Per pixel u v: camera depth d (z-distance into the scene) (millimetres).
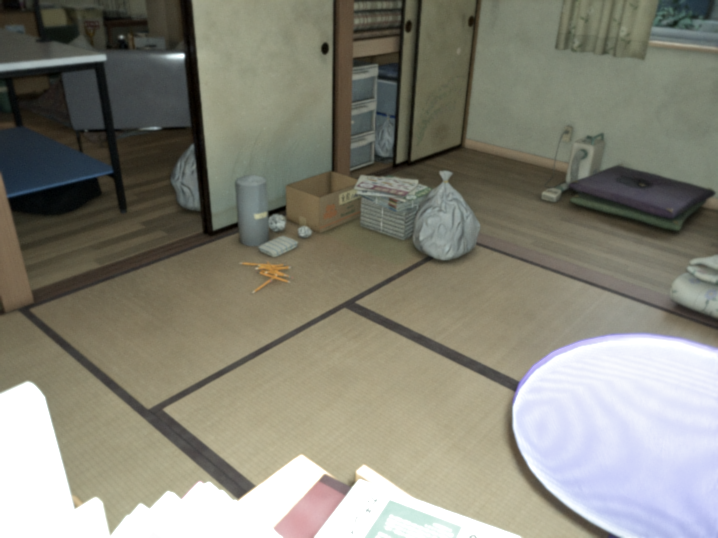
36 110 4890
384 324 2269
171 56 3370
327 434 1744
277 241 2819
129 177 3614
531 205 3411
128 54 3316
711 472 694
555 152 3963
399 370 2022
